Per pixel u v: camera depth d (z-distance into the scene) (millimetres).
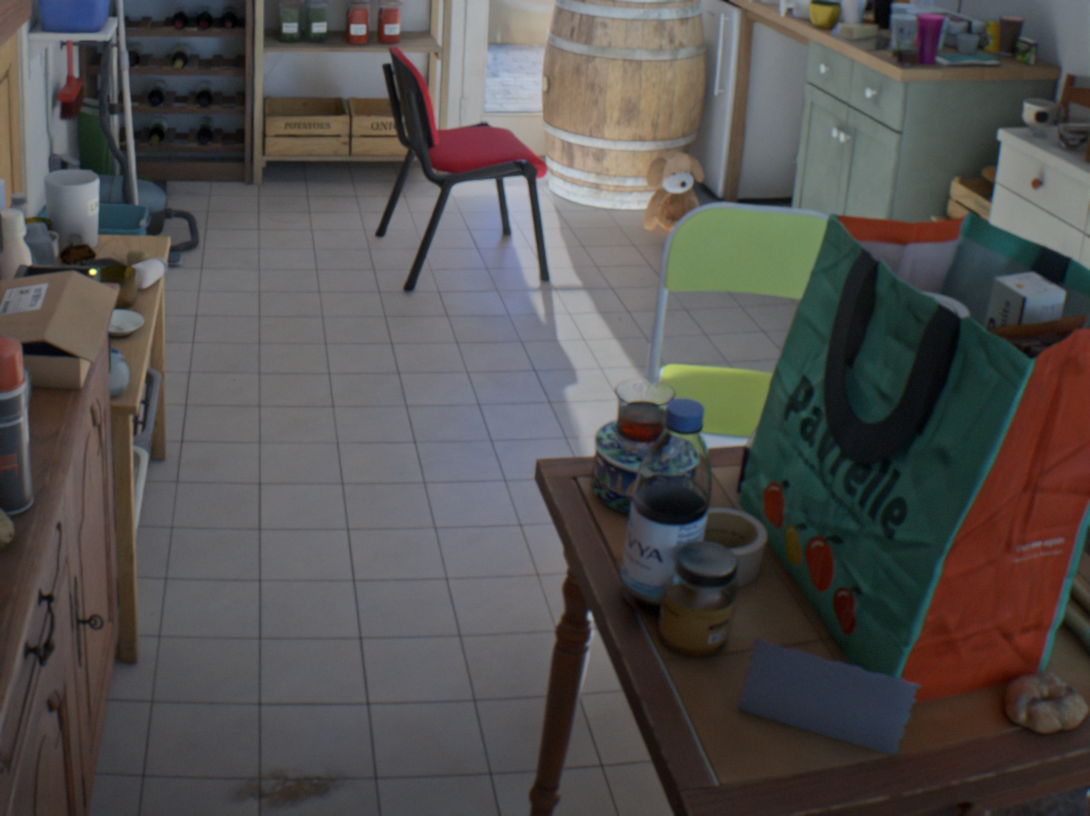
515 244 4501
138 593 2438
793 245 2453
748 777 980
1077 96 3174
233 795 1848
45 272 1949
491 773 1879
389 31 5178
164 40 5545
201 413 3246
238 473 2936
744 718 1064
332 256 4409
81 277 1835
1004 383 1001
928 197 3407
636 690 1128
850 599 1141
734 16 4720
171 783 1876
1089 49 3177
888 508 1111
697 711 1084
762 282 2455
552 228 4663
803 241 2447
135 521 2264
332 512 2756
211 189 5171
